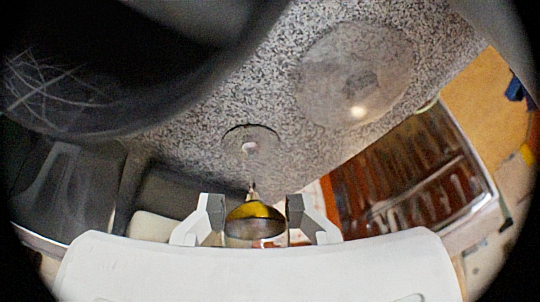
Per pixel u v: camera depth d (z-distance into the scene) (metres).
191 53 0.057
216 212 0.132
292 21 0.136
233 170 0.238
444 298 0.065
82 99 0.056
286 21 0.136
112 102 0.056
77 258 0.077
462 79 1.273
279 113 0.188
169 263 0.089
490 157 2.254
